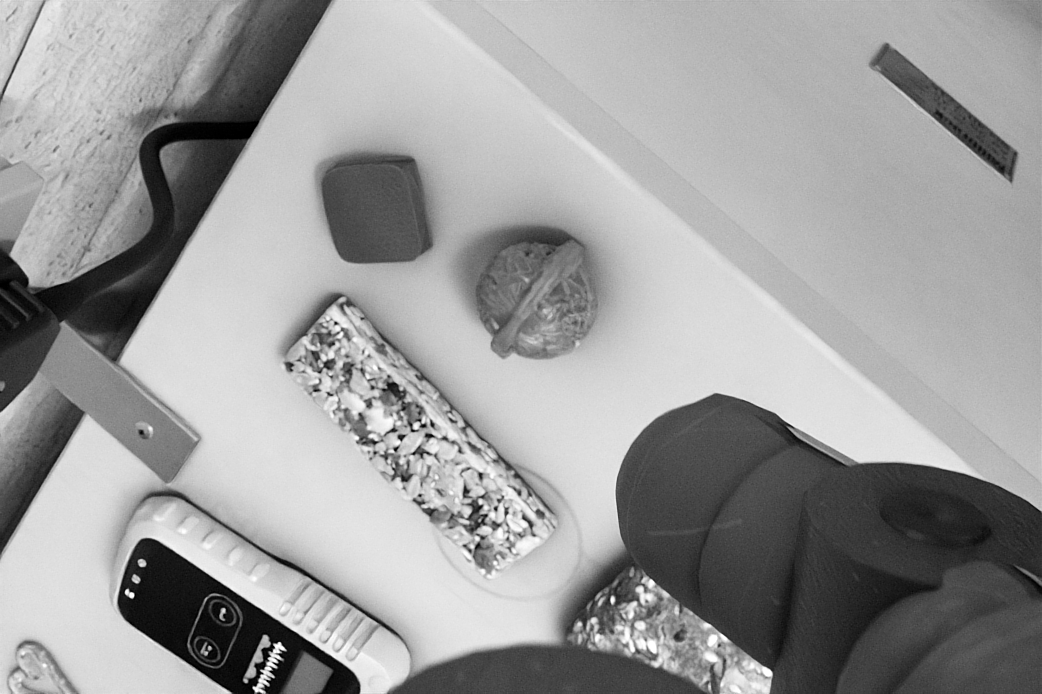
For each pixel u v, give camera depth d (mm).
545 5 477
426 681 58
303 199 458
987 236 579
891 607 90
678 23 542
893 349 445
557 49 457
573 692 58
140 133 506
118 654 596
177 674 586
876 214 521
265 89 591
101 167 499
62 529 576
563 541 475
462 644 514
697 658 428
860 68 642
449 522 473
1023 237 606
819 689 96
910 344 455
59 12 386
